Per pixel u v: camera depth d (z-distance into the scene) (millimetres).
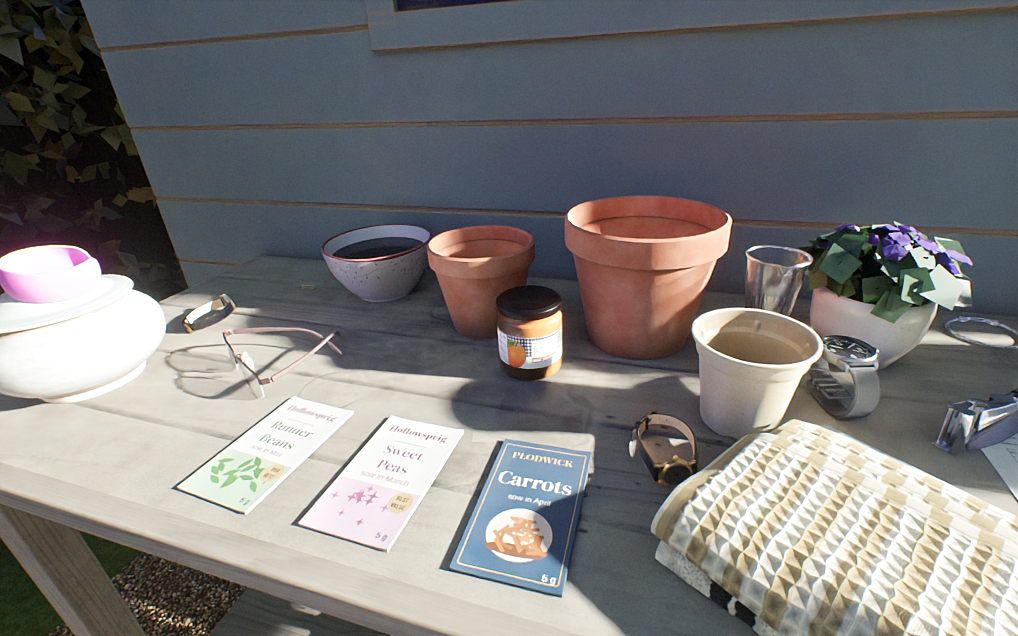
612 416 443
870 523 282
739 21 524
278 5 683
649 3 542
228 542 343
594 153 640
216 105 788
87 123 1501
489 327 569
